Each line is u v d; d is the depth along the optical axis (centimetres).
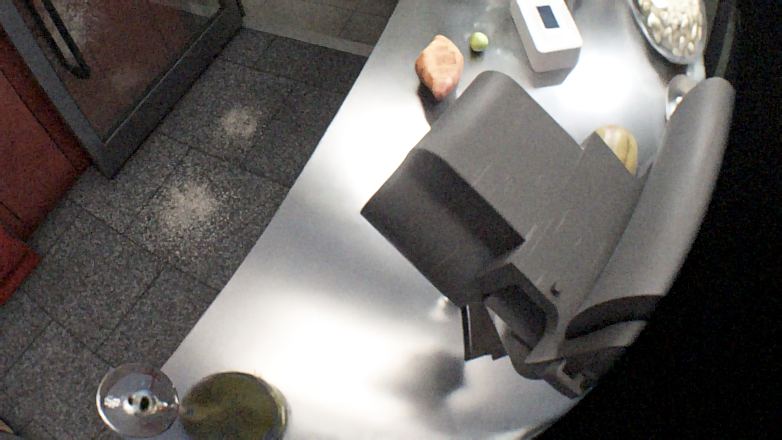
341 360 38.0
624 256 5.8
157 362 110.5
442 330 37.0
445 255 12.2
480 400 28.1
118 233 148.5
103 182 166.3
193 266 134.1
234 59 197.6
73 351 115.8
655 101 44.2
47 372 109.4
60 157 161.2
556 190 10.2
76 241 148.8
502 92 12.1
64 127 160.6
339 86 173.3
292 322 42.9
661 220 5.1
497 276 10.1
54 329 122.7
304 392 36.1
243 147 164.2
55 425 91.9
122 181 164.8
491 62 60.8
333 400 34.5
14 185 145.7
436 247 12.4
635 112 45.1
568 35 55.1
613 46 54.5
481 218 11.0
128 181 164.3
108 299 129.8
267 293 46.2
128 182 164.0
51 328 123.0
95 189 164.6
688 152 5.6
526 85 56.0
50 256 145.5
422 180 12.7
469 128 11.6
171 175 162.3
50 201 159.8
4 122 139.7
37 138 151.6
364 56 180.7
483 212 10.7
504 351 17.2
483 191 10.6
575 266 8.6
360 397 33.9
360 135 58.8
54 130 157.2
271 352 40.7
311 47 191.6
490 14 67.4
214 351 42.0
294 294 45.4
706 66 78.6
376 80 64.6
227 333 43.4
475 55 62.6
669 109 41.1
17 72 141.2
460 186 11.1
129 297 129.4
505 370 29.8
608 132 37.6
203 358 41.5
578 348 5.4
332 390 35.5
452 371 32.7
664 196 5.6
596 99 49.8
